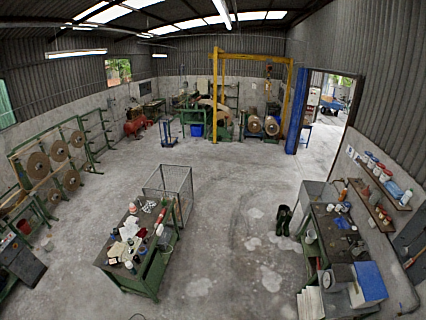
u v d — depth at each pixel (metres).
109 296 1.928
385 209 1.478
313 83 7.473
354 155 2.210
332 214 2.199
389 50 1.360
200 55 7.675
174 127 7.377
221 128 6.063
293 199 3.722
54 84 3.175
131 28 4.336
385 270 1.261
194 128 6.338
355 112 2.267
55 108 3.356
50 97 3.143
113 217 3.193
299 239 2.764
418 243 0.936
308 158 5.292
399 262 1.092
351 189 2.224
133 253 1.724
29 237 2.243
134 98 6.644
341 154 2.591
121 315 1.738
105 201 3.557
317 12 3.233
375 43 1.590
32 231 2.351
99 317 1.650
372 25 1.546
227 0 3.442
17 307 1.357
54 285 1.851
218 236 2.951
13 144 2.394
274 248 2.719
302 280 2.202
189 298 2.045
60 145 3.065
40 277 1.866
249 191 3.964
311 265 2.215
